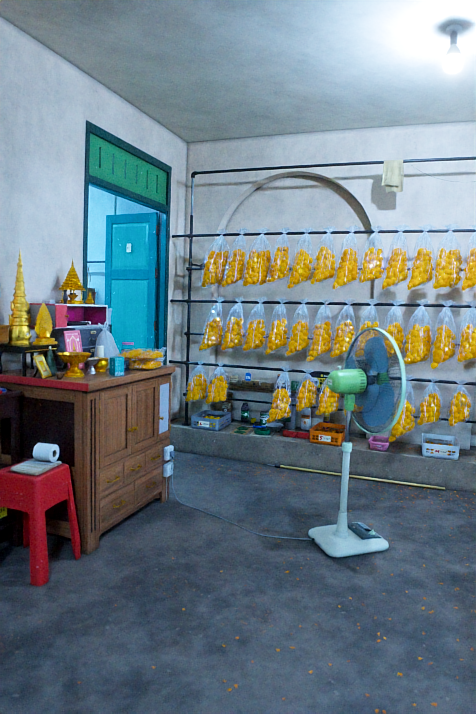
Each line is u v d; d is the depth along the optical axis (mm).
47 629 2107
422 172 4325
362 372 2929
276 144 4749
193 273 5136
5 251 2983
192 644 2060
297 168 4697
